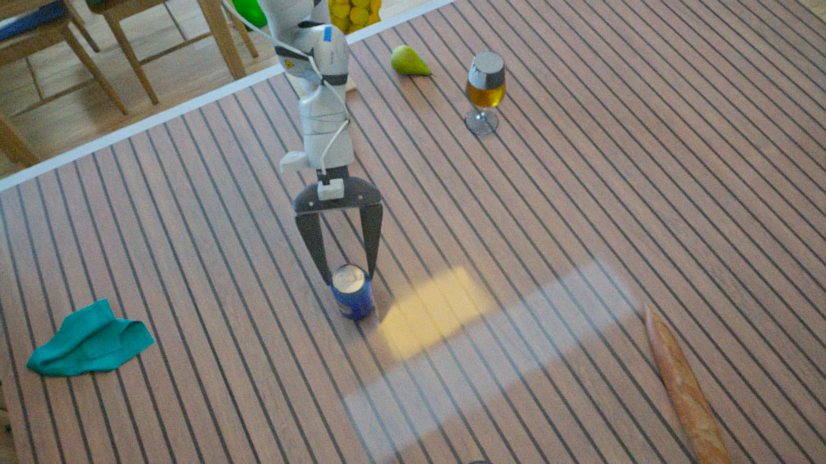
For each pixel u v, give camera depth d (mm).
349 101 1309
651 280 1088
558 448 954
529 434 965
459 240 1138
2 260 1143
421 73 1328
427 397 998
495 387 1003
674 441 954
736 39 1369
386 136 1261
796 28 1382
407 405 993
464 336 1047
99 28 2439
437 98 1307
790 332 1034
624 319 1054
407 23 1420
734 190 1175
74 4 2513
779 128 1245
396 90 1321
